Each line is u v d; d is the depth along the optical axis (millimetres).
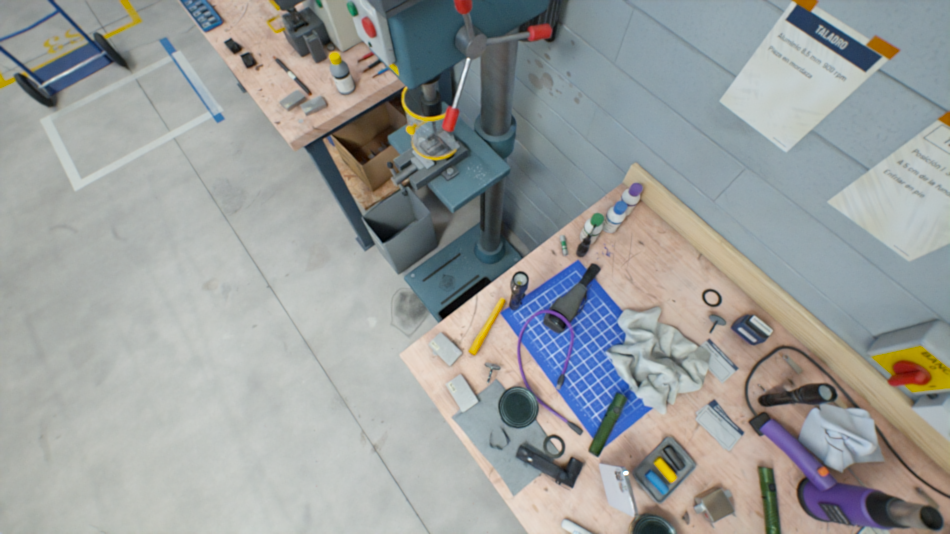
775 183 810
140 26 2730
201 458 1729
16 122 2439
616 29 891
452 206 1097
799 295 922
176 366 1876
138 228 2152
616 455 890
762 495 837
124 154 2335
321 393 1819
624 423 911
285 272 2041
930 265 678
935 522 644
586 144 1208
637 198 1044
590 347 975
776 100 715
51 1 2238
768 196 838
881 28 557
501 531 1609
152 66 2588
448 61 800
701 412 917
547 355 970
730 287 1028
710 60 770
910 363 729
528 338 986
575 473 853
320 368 1860
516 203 1854
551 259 1066
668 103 897
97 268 2069
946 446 828
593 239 1051
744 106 766
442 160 1115
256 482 1690
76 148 2357
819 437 894
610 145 1127
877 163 653
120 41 2680
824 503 792
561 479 853
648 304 1016
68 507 1669
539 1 840
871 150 649
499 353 977
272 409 1797
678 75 839
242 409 1800
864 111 626
